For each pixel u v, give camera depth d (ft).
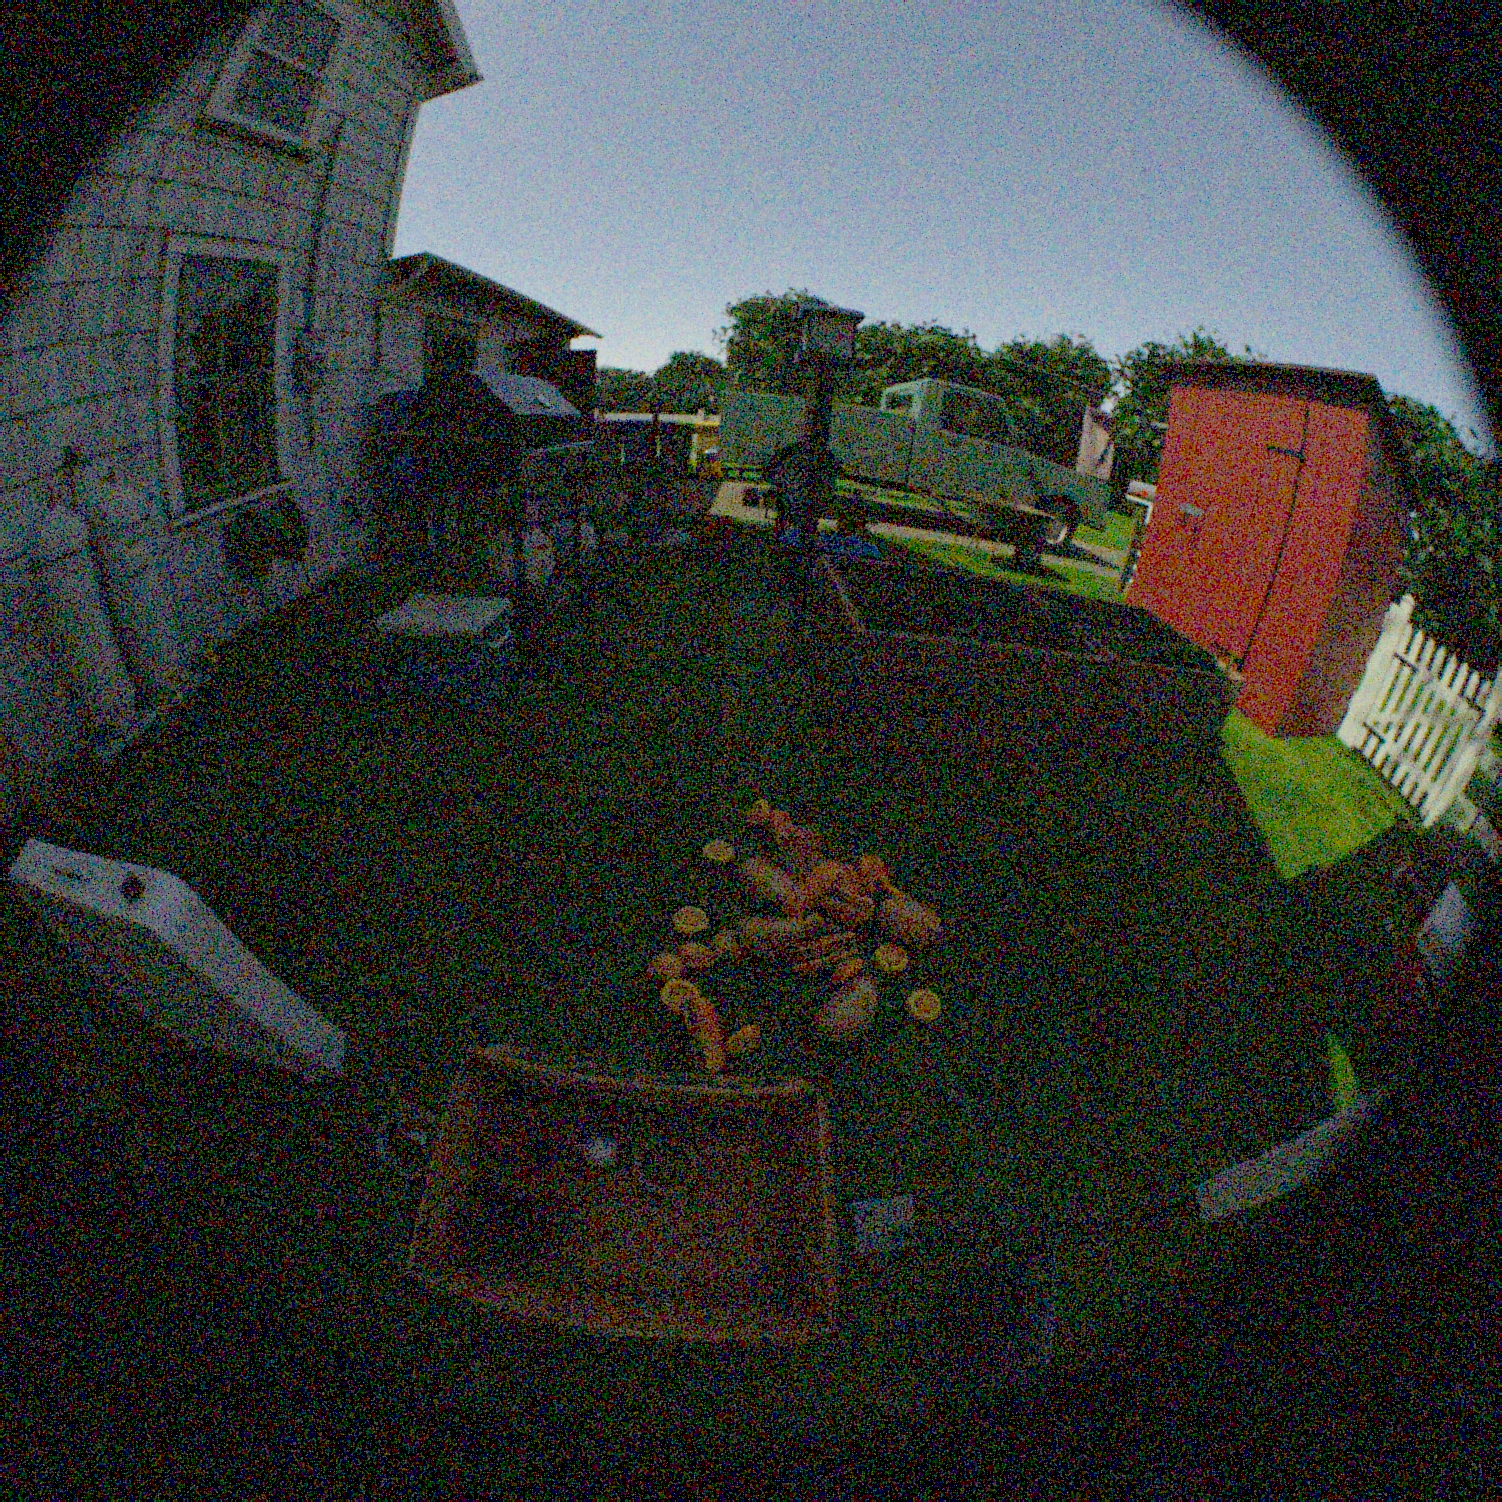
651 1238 1.082
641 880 3.279
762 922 2.697
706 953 2.623
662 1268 0.926
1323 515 3.592
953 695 4.445
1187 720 4.428
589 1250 0.968
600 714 5.102
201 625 5.092
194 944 0.836
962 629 4.339
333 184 4.445
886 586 5.904
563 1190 1.261
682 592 8.612
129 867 0.769
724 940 2.765
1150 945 2.364
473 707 4.836
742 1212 1.245
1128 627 5.704
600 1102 1.672
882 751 4.801
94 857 0.680
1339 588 3.492
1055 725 4.551
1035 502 15.819
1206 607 6.988
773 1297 0.757
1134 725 4.502
